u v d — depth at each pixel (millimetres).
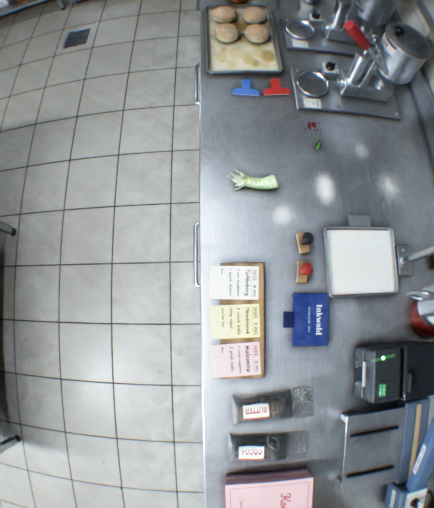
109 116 1877
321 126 878
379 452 698
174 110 1872
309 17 908
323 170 859
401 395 688
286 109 887
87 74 1934
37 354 1687
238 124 881
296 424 770
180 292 1724
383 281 811
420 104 863
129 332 1699
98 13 2032
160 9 2015
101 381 1665
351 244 826
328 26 866
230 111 888
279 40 927
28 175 1837
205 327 808
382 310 805
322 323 786
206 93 898
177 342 1689
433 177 854
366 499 730
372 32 926
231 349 777
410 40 616
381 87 827
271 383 787
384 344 762
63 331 1704
